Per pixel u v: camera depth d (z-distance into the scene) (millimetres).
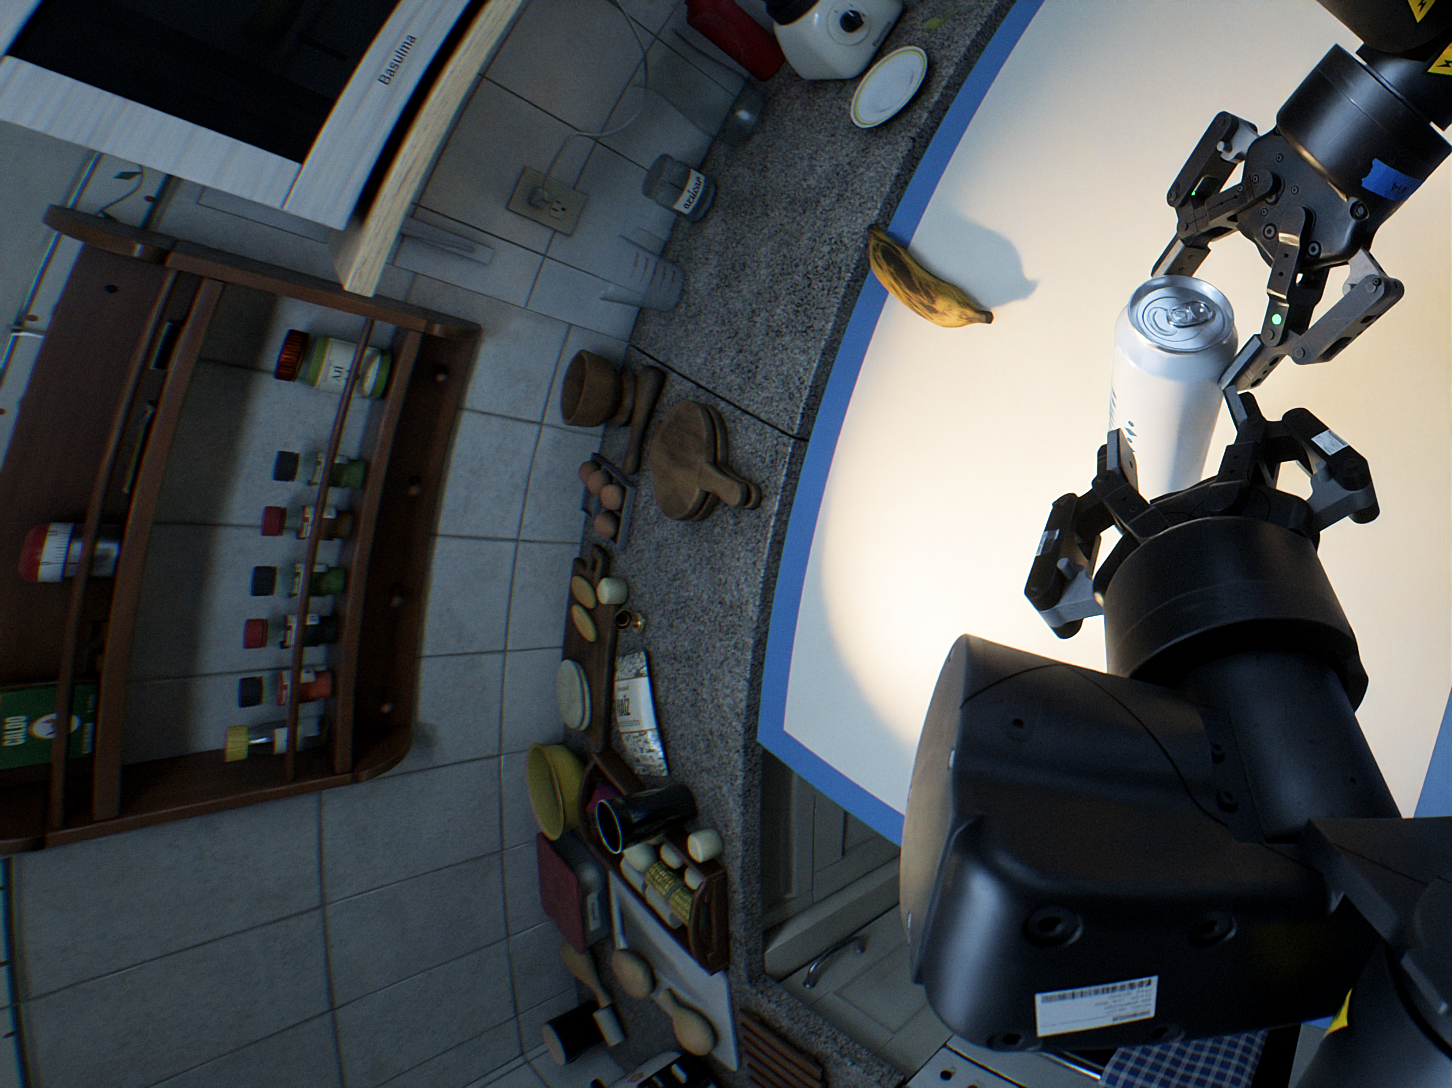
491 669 353
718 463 549
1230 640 145
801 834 601
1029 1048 53
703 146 663
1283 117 257
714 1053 355
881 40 683
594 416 501
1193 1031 68
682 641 513
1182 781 95
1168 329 296
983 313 555
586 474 519
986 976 51
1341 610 176
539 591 451
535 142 367
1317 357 293
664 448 528
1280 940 77
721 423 568
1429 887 83
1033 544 539
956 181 622
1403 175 263
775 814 558
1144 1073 575
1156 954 64
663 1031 354
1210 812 93
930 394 569
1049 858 63
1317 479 235
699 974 390
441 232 265
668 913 384
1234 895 75
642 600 521
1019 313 587
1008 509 546
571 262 471
